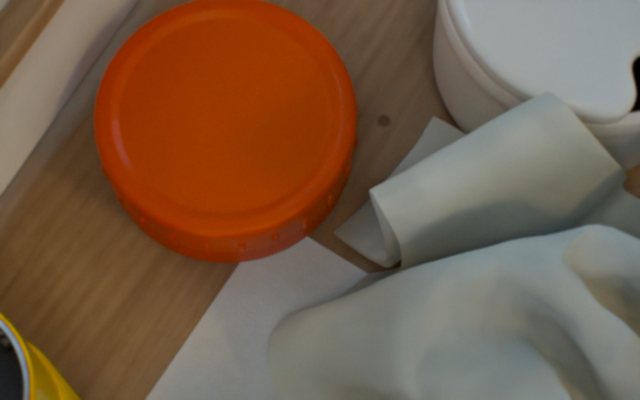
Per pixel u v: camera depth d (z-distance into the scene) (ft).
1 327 1.017
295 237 1.381
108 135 1.344
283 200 1.325
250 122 1.355
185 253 1.387
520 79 1.233
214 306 1.384
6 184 1.380
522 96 1.241
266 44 1.386
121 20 1.445
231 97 1.364
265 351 1.369
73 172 1.434
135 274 1.396
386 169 1.440
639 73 1.454
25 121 1.369
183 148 1.344
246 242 1.333
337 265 1.401
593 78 1.234
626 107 1.229
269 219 1.315
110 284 1.392
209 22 1.394
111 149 1.339
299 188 1.329
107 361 1.365
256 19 1.395
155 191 1.328
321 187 1.327
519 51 1.240
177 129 1.351
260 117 1.357
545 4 1.257
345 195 1.429
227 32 1.390
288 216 1.317
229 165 1.339
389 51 1.487
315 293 1.391
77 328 1.376
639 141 1.318
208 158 1.341
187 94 1.365
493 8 1.254
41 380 1.037
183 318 1.381
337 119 1.355
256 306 1.385
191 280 1.395
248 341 1.372
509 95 1.261
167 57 1.380
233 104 1.361
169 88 1.367
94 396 1.353
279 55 1.382
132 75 1.373
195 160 1.340
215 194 1.328
